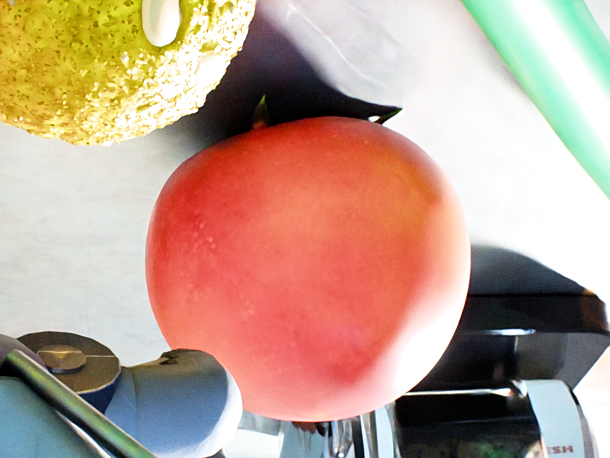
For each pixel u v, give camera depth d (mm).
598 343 292
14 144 224
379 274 192
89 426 99
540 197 246
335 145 197
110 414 142
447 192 205
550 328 285
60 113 140
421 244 197
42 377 102
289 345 194
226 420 148
